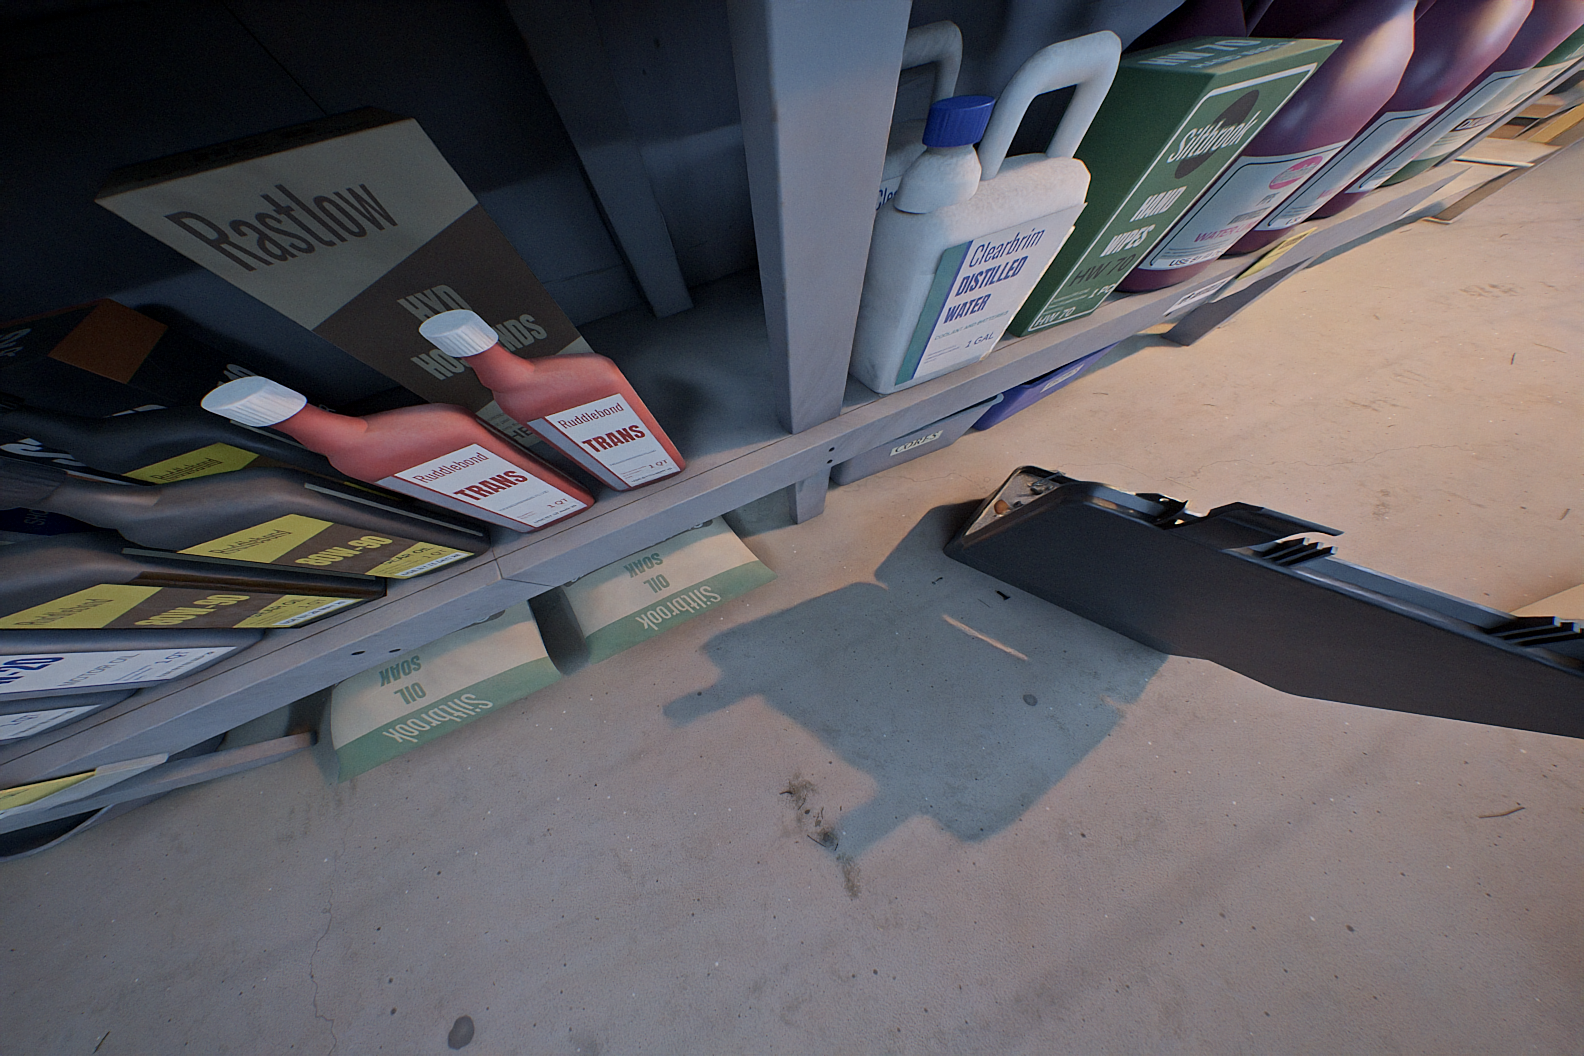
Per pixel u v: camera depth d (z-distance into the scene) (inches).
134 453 10.68
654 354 21.64
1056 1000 17.12
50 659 10.21
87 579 8.59
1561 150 38.65
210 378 14.53
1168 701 22.73
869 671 25.41
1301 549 10.87
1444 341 35.63
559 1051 17.86
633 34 14.95
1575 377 31.96
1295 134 13.37
